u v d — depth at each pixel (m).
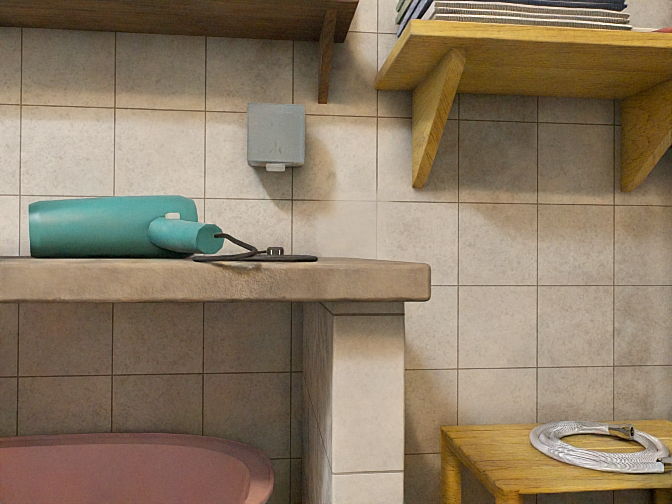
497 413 1.034
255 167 0.988
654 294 1.071
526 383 1.041
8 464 0.900
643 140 1.001
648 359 1.069
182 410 0.970
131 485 0.912
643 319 1.068
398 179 1.017
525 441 0.936
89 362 0.953
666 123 0.944
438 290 1.023
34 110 0.947
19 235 0.942
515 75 0.925
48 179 0.948
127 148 0.964
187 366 0.972
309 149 0.999
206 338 0.976
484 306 1.033
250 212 0.986
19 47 0.945
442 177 1.026
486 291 1.034
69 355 0.950
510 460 0.856
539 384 1.044
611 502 1.058
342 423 0.539
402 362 0.546
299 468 0.992
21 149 0.944
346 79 1.008
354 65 1.010
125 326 0.961
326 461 0.590
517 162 1.043
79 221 0.644
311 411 0.790
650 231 1.071
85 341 0.953
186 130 0.975
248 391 0.983
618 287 1.063
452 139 1.029
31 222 0.627
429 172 0.980
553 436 0.921
